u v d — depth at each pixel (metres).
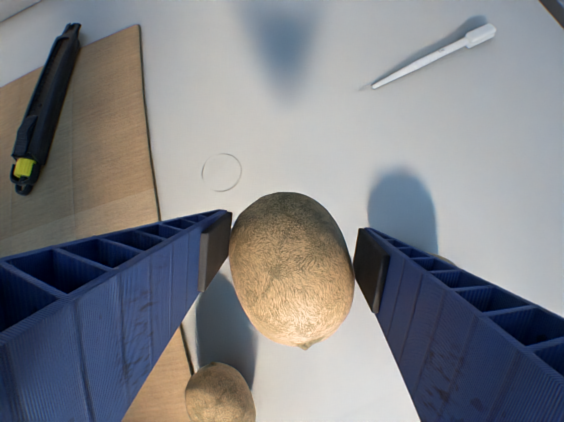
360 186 0.225
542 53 0.248
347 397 0.192
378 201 0.222
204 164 0.236
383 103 0.240
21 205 0.233
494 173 0.222
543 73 0.242
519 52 0.249
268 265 0.083
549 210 0.213
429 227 0.216
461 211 0.217
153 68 0.261
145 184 0.230
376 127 0.236
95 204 0.229
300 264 0.082
